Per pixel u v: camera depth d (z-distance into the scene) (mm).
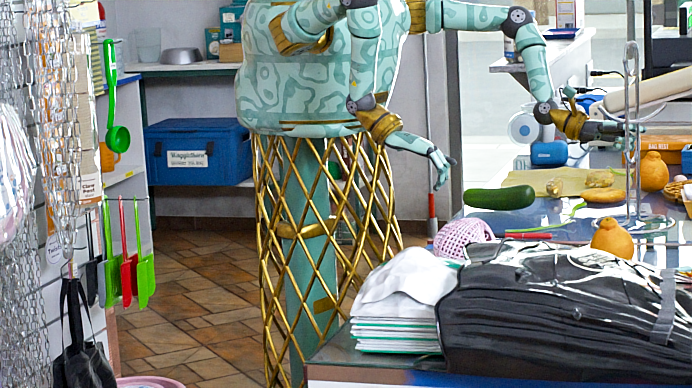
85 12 3412
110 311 3718
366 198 6390
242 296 5446
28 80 3215
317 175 2739
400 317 1727
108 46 3287
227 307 5301
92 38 3451
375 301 1744
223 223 6645
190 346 4831
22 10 3183
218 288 5587
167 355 4742
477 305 1653
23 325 3207
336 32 2616
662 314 1644
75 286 3103
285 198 2895
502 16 2832
